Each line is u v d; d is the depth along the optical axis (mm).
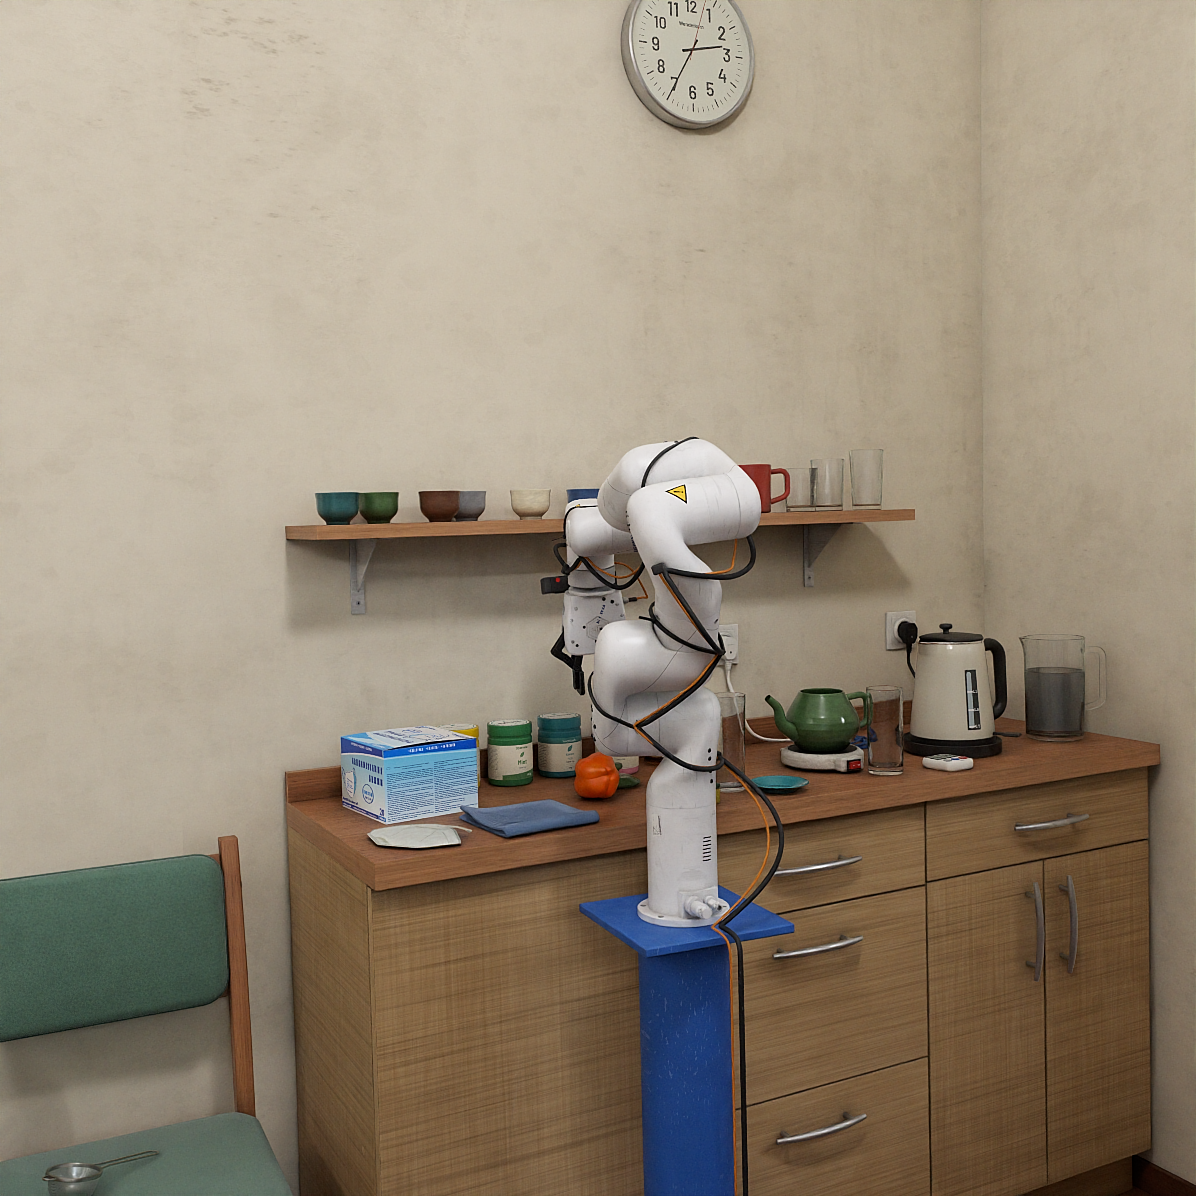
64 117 2023
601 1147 2008
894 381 2801
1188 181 2439
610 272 2473
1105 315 2616
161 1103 2145
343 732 2263
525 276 2392
